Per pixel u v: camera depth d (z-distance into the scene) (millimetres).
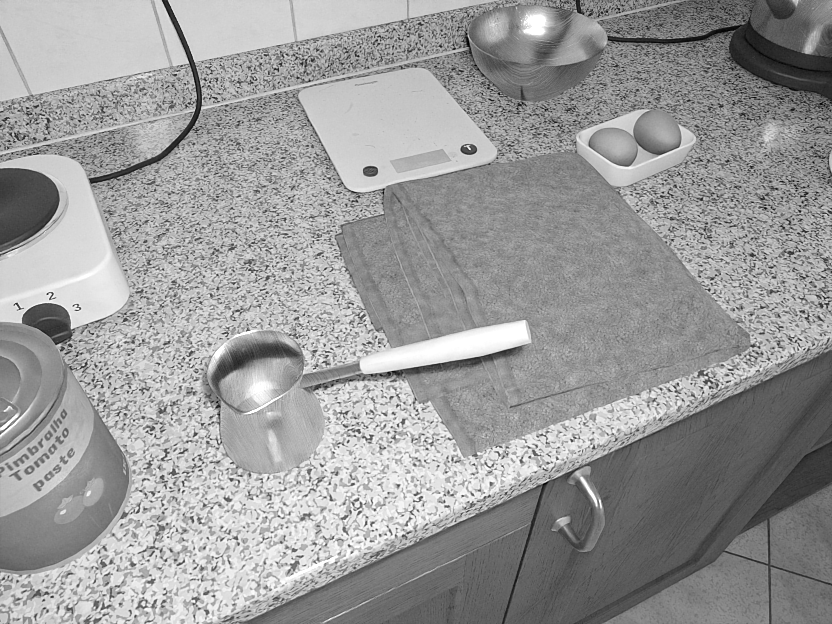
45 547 384
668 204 650
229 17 737
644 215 638
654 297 526
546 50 831
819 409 794
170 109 764
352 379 501
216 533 417
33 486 349
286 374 471
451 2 844
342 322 542
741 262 591
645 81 822
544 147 720
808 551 1324
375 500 432
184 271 585
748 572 1295
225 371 432
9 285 490
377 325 528
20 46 667
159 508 429
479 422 464
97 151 718
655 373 494
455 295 525
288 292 566
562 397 479
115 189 670
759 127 747
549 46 830
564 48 821
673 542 943
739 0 995
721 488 849
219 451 458
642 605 1252
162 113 764
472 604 703
